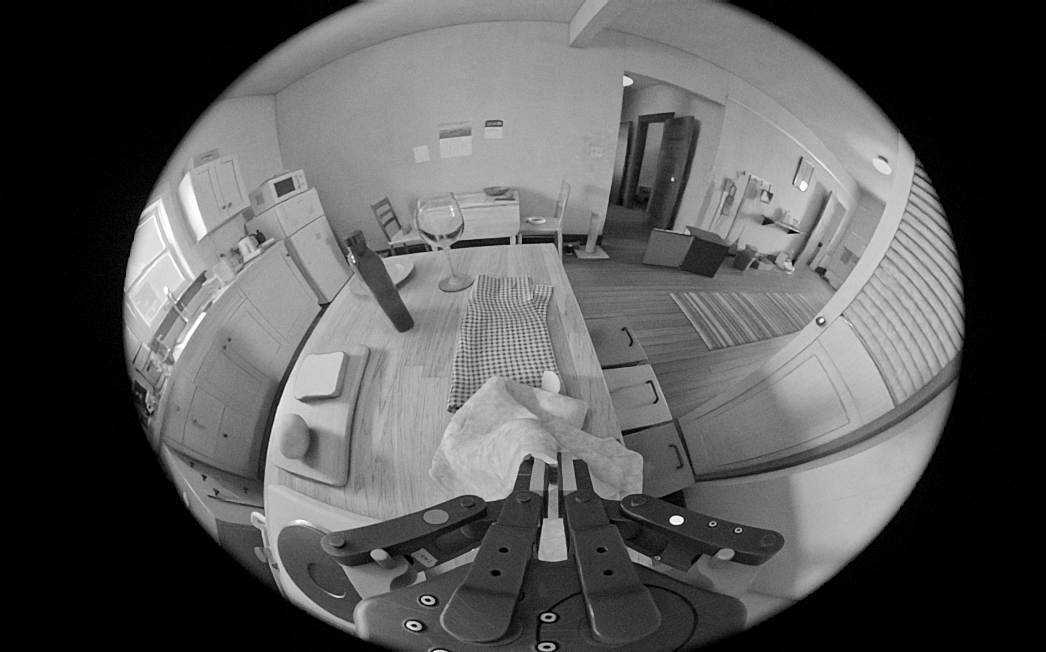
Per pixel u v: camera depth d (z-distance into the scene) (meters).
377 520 0.134
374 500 0.166
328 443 0.201
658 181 2.692
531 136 1.498
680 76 0.825
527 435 0.119
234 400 0.527
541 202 2.074
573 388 0.315
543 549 0.144
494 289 0.472
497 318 0.412
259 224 0.855
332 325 0.386
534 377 0.325
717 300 1.900
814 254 3.110
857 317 0.237
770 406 0.517
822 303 2.085
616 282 2.024
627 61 0.779
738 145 1.397
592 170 1.820
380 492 0.178
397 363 0.332
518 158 1.670
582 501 0.058
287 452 0.144
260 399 0.767
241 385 0.630
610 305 1.785
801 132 0.868
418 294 0.463
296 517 0.075
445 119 1.231
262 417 0.754
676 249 2.077
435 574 0.098
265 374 0.879
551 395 0.273
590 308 1.752
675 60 0.652
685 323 1.657
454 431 0.232
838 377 0.282
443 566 0.112
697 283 2.103
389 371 0.319
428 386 0.306
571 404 0.265
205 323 0.389
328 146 1.055
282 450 0.142
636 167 3.294
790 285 2.350
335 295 1.845
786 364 0.484
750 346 1.475
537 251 0.607
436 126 1.270
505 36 0.531
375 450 0.222
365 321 0.399
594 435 0.263
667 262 2.219
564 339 0.382
